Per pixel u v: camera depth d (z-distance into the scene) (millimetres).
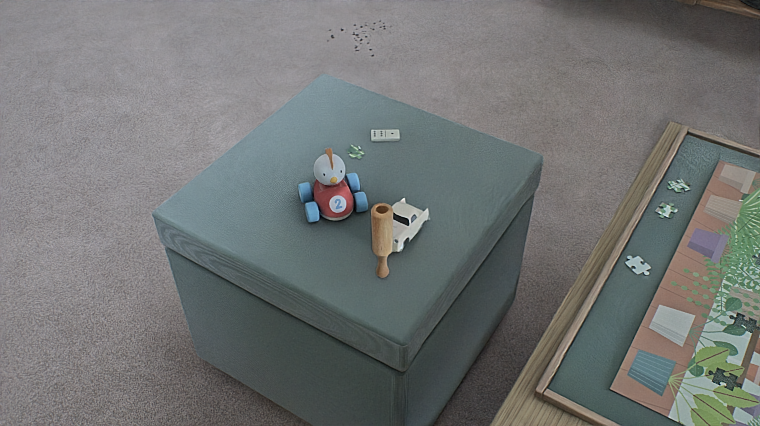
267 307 1095
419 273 1034
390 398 1053
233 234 1089
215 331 1252
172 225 1106
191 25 2319
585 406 839
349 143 1240
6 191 1772
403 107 1312
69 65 2159
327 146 1234
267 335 1150
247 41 2251
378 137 1238
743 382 859
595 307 941
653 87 2073
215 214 1119
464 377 1398
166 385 1387
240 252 1063
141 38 2264
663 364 877
